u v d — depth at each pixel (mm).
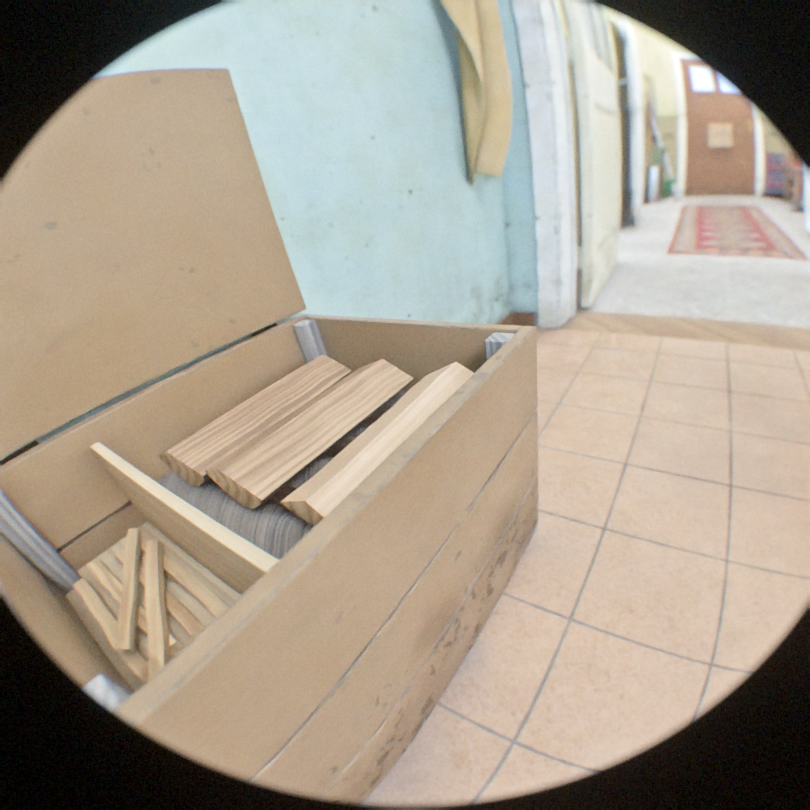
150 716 151
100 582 416
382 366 555
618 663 483
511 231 1428
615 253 2120
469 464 392
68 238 411
